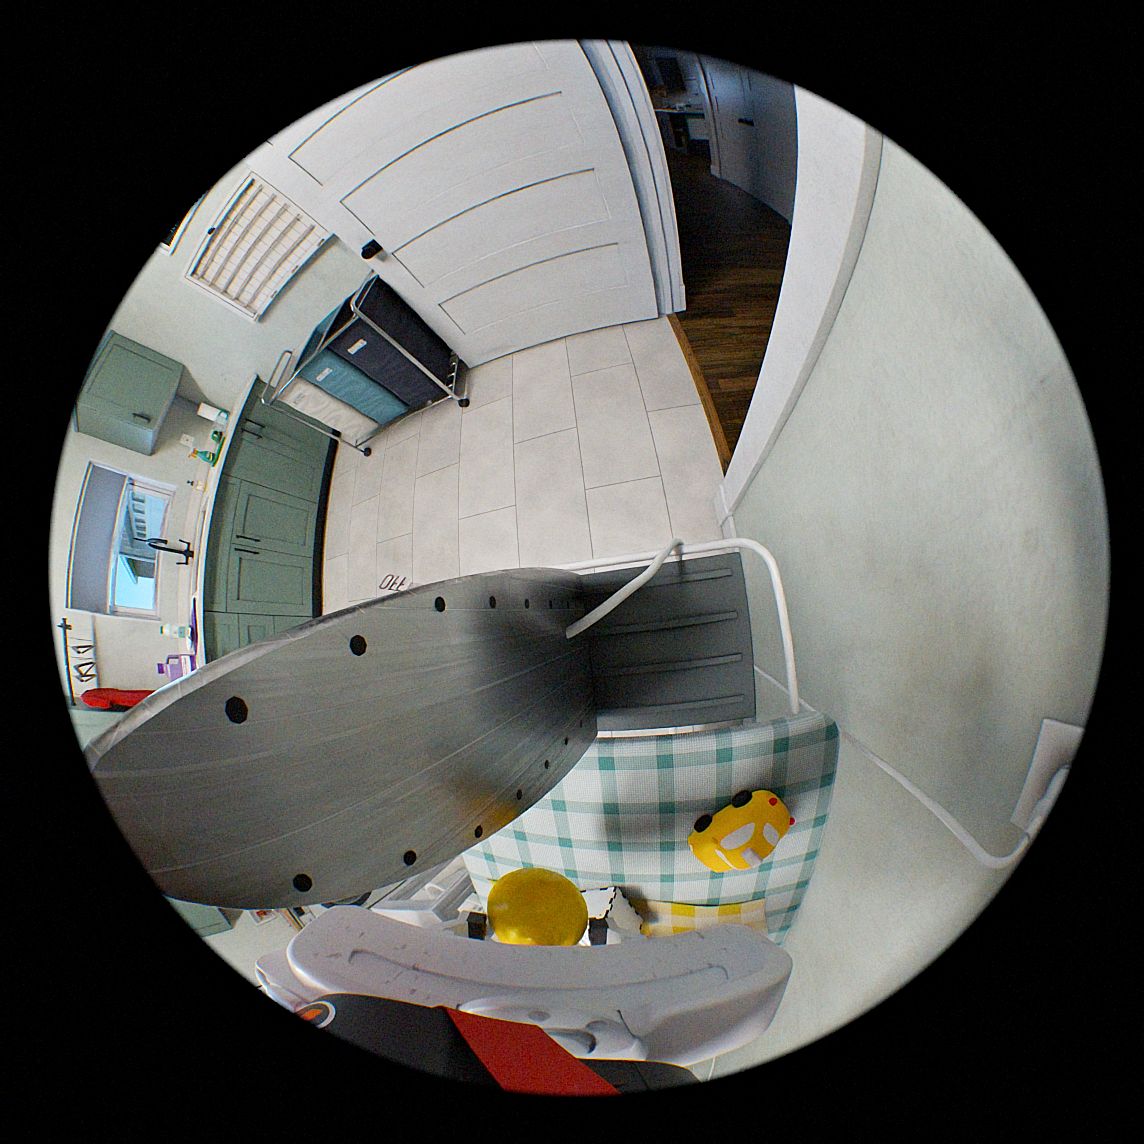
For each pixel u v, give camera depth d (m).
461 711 0.079
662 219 0.684
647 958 0.058
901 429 0.162
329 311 0.896
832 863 0.223
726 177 1.209
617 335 1.281
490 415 1.411
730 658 0.219
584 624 0.173
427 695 0.068
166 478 0.703
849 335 0.179
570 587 0.195
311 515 1.583
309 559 1.552
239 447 1.012
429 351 1.203
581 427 1.262
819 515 0.372
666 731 1.024
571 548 1.207
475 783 0.075
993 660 0.075
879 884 0.104
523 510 1.286
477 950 0.059
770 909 0.145
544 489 1.271
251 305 0.558
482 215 0.612
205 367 0.658
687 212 1.303
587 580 0.260
